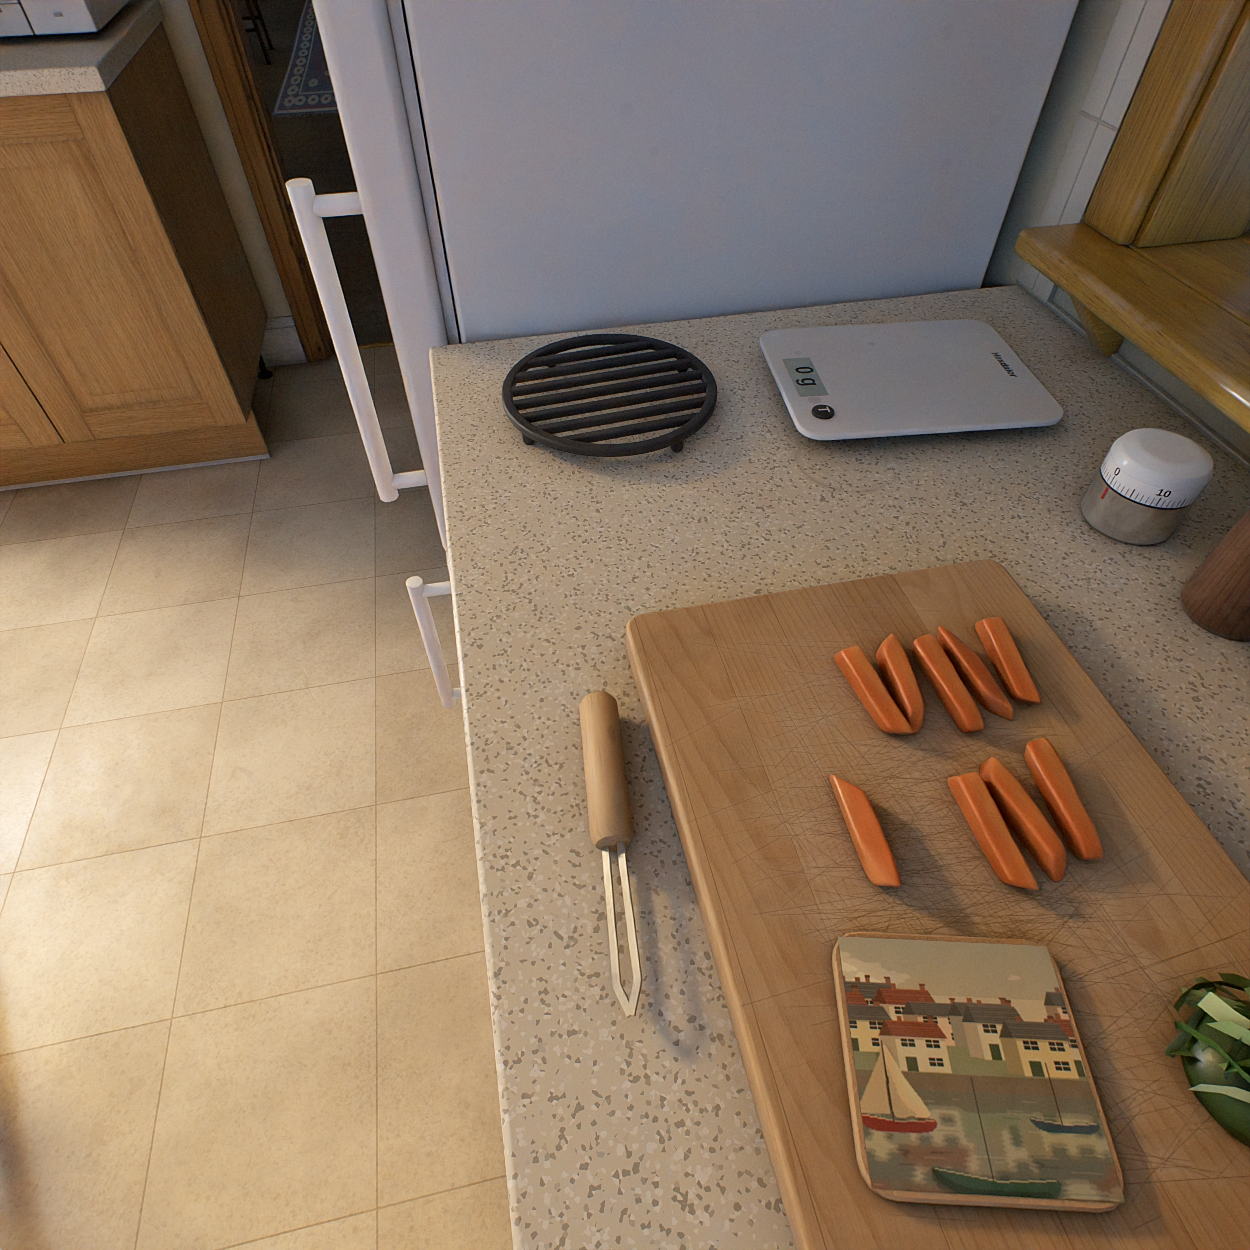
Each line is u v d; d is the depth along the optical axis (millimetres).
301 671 1628
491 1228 1012
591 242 709
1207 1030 305
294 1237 1006
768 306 793
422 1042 1158
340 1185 1042
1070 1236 271
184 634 1696
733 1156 305
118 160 1515
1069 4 649
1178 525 556
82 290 1670
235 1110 1100
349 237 3097
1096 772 395
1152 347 584
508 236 690
